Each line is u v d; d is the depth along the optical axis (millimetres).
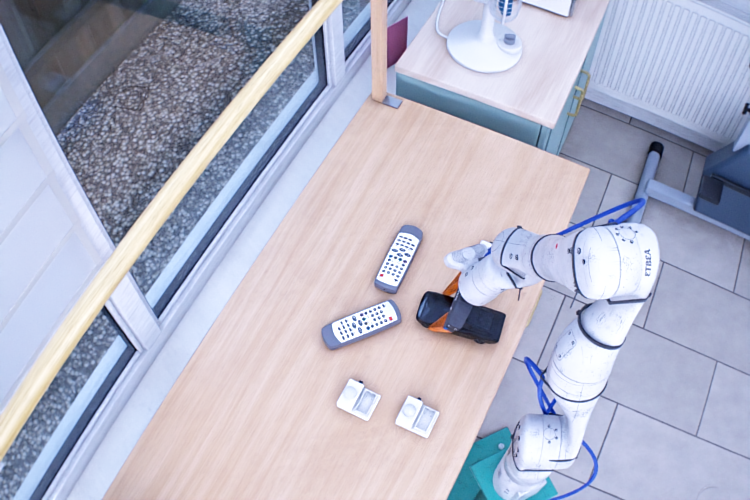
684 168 2703
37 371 552
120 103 2927
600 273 816
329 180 1685
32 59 2525
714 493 2028
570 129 2807
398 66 1856
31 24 2451
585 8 1989
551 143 2017
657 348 2303
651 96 2587
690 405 2191
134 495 1299
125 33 2991
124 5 2923
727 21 2138
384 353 1455
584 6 1994
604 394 2224
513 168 1697
